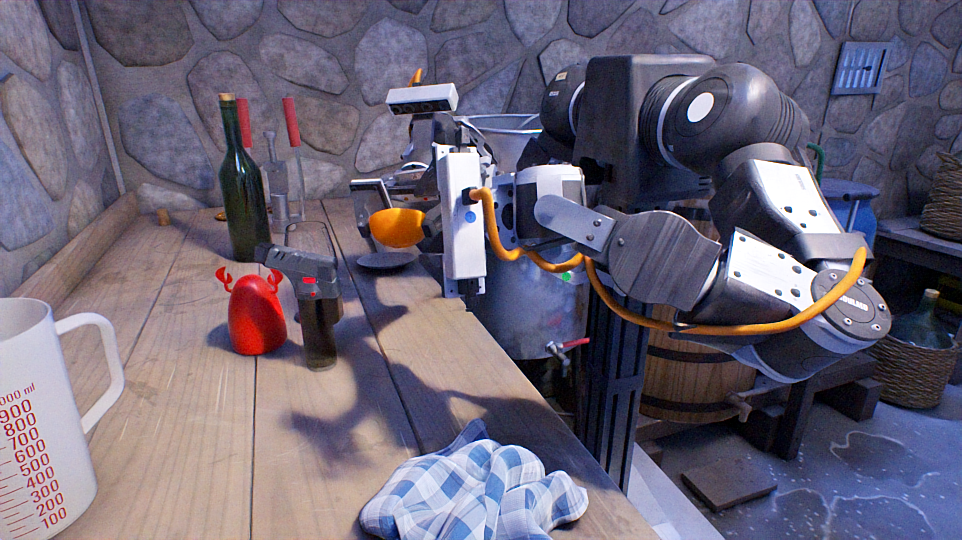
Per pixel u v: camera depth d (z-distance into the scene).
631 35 1.656
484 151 0.775
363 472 0.481
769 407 1.762
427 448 0.511
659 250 0.360
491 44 1.514
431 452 0.506
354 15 1.360
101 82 1.226
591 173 0.737
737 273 0.356
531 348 1.333
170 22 1.228
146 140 1.293
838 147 2.163
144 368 0.648
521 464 0.426
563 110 0.734
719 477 1.606
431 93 0.655
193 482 0.470
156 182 1.338
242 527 0.424
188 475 0.478
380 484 0.467
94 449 0.511
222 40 1.282
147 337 0.723
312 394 0.596
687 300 0.361
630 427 0.798
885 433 1.863
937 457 1.748
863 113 2.143
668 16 1.688
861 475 1.672
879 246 2.339
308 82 1.375
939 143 2.400
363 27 1.383
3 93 0.796
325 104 1.410
